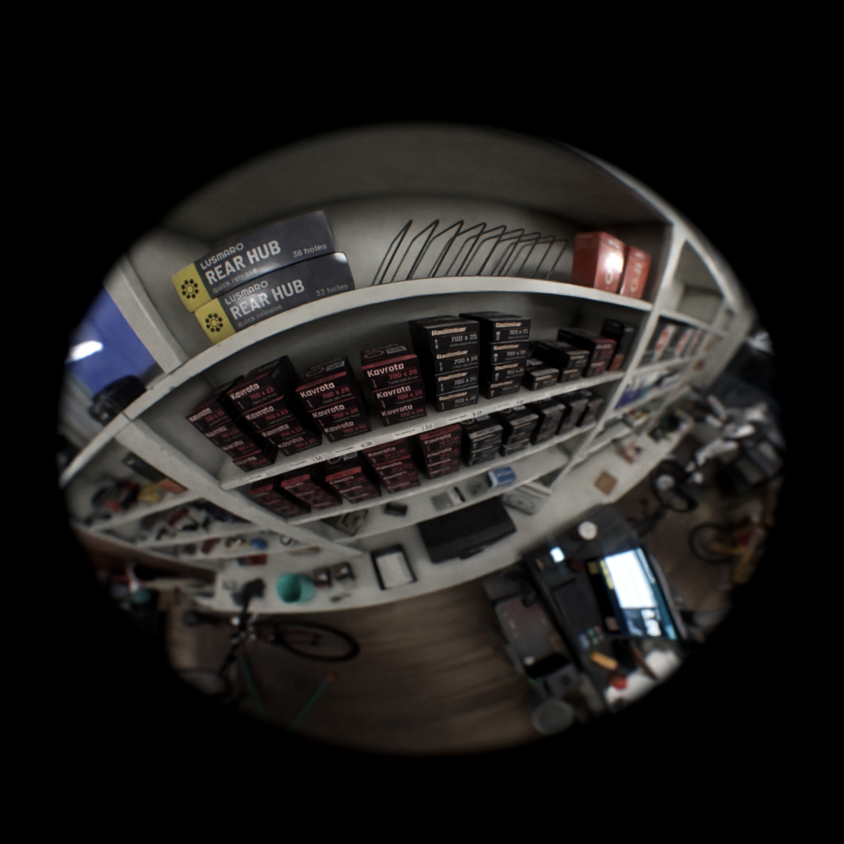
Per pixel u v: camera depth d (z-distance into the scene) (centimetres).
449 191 17.6
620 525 72.6
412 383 28.9
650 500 138.7
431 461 44.8
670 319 47.2
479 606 114.6
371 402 41.4
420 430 34.6
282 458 32.1
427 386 36.1
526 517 96.5
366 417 32.8
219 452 34.3
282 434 27.6
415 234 25.9
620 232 18.6
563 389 38.0
